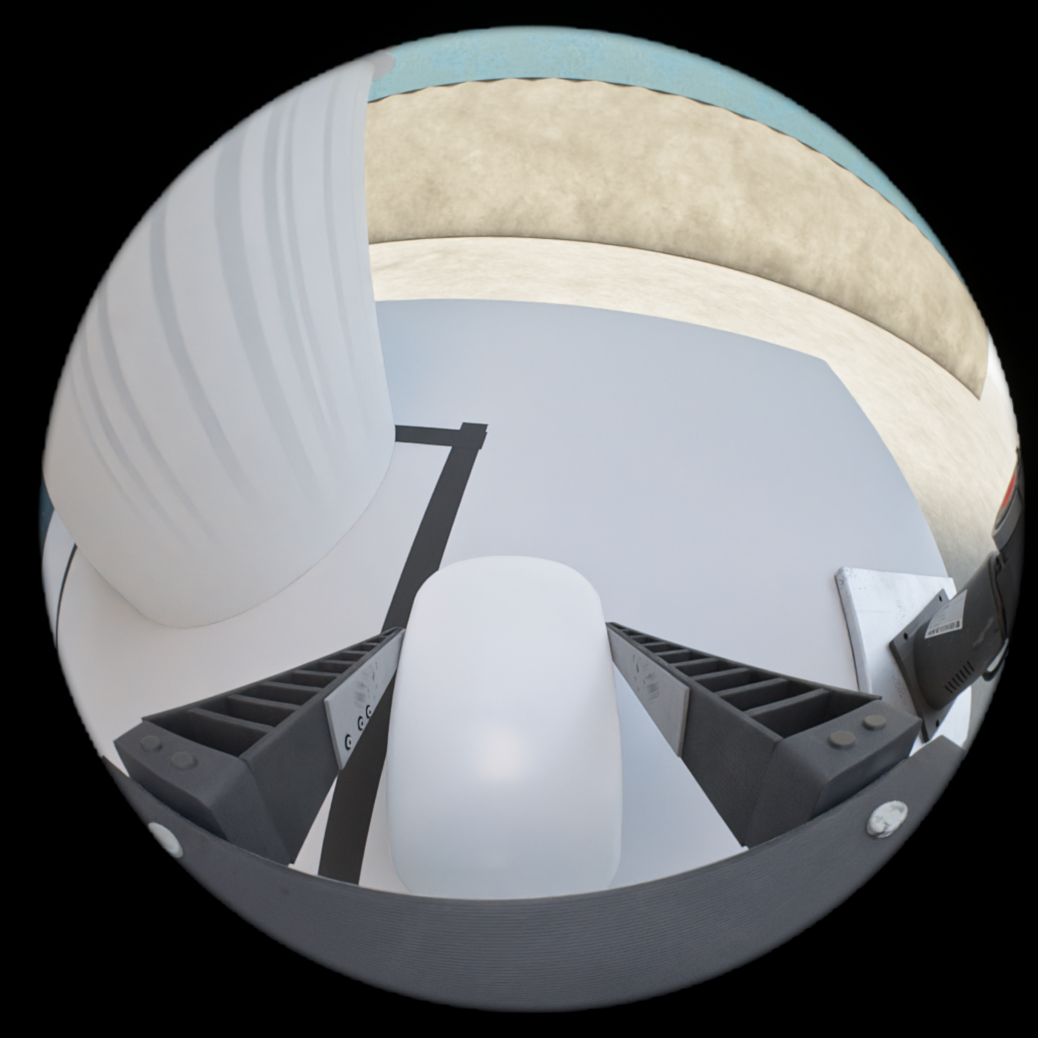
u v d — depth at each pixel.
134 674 0.141
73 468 0.070
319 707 0.063
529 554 0.213
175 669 0.152
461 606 0.131
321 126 0.080
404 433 0.276
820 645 0.176
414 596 0.194
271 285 0.109
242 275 0.095
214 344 0.100
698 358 0.372
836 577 0.201
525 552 0.214
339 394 0.175
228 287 0.093
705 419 0.300
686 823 0.126
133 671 0.142
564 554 0.214
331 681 0.078
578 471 0.255
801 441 0.292
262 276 0.103
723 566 0.210
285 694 0.067
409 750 0.098
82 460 0.072
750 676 0.075
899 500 0.254
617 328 0.406
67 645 0.123
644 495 0.243
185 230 0.061
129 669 0.142
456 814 0.087
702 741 0.064
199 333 0.092
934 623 0.140
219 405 0.115
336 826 0.120
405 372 0.333
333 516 0.201
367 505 0.231
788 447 0.285
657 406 0.307
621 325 0.412
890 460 0.290
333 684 0.072
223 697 0.056
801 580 0.204
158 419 0.095
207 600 0.159
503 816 0.087
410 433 0.276
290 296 0.121
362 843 0.117
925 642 0.142
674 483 0.251
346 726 0.072
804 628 0.184
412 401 0.303
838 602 0.193
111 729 0.107
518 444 0.270
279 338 0.125
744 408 0.316
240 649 0.167
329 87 0.059
